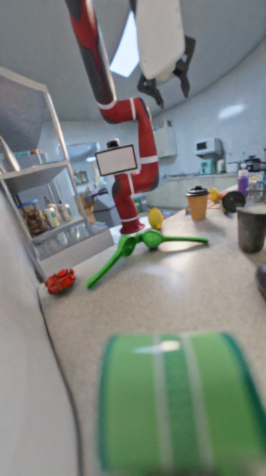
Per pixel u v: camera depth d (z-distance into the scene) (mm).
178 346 103
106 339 203
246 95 2090
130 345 107
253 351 145
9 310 142
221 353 92
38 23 1218
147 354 98
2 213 389
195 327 195
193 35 1511
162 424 69
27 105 629
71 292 318
